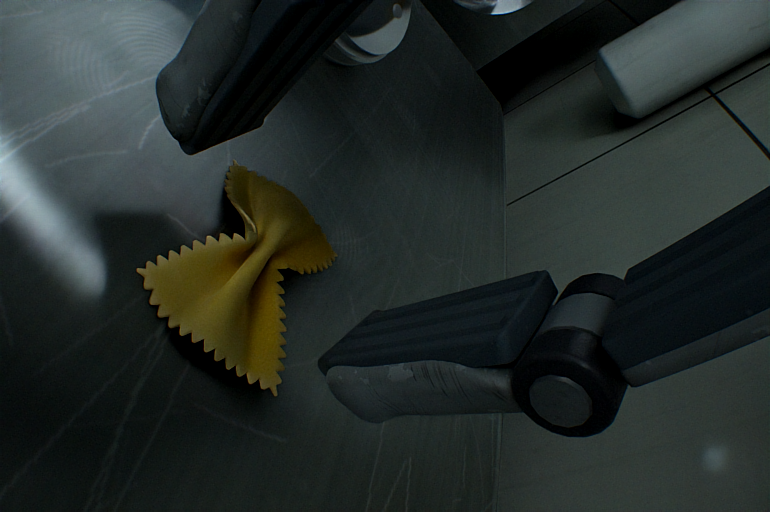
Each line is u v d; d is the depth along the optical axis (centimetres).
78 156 7.0
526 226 37.3
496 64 74.0
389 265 12.6
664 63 30.2
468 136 22.3
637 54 31.1
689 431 17.4
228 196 8.9
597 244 30.1
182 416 6.6
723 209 23.9
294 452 7.9
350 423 9.2
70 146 6.9
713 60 28.8
